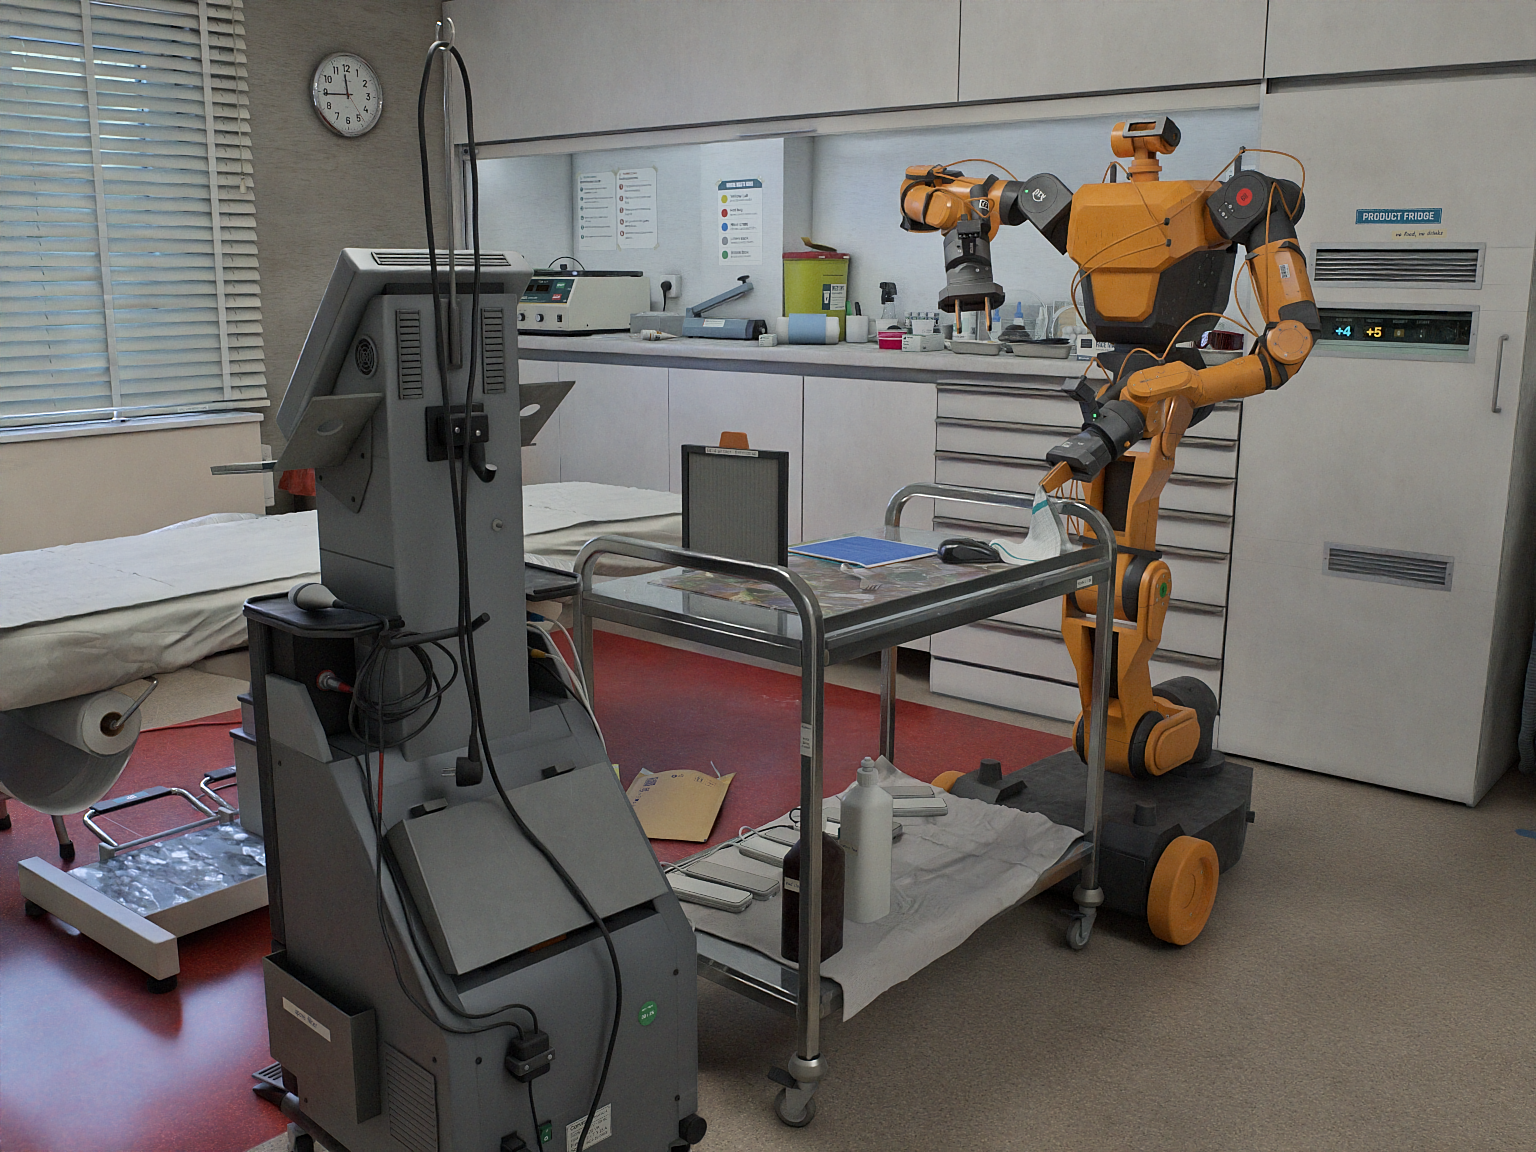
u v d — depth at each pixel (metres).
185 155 4.567
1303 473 3.477
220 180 4.511
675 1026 1.893
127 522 4.308
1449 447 3.254
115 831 3.181
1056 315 4.456
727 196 4.997
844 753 3.742
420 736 1.797
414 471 1.733
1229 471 3.586
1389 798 3.425
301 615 1.757
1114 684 2.904
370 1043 1.739
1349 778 3.563
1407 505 3.334
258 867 2.753
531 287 5.260
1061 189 2.796
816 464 4.411
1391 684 3.423
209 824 3.228
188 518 4.461
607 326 5.270
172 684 4.331
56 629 2.190
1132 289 2.677
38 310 4.128
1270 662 3.606
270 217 4.751
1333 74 3.320
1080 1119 2.111
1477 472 3.224
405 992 1.641
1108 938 2.696
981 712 4.099
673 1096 1.911
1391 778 3.458
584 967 1.778
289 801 1.814
